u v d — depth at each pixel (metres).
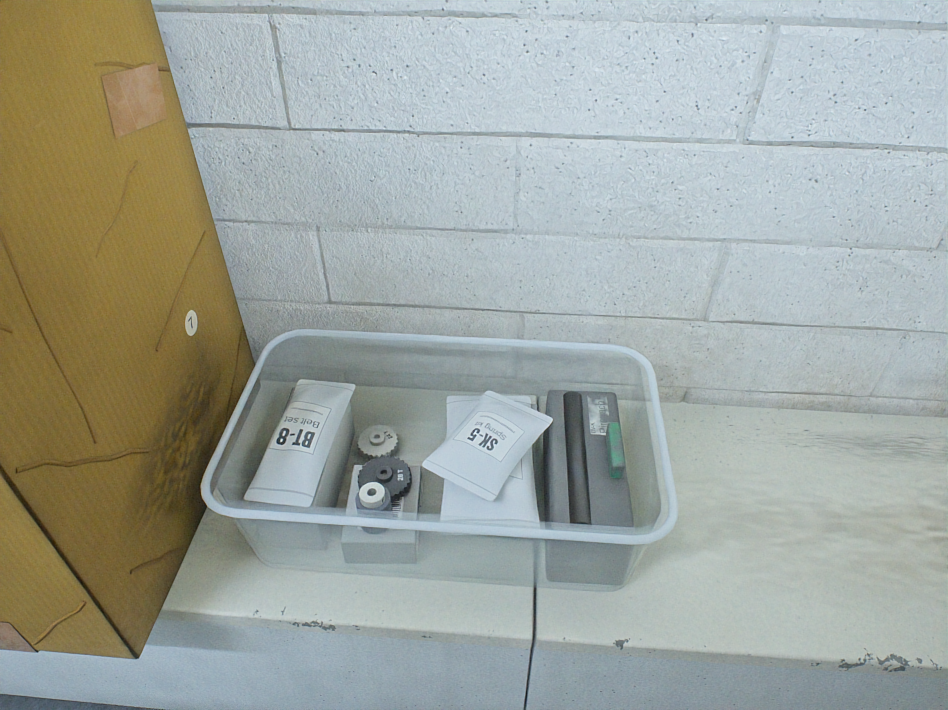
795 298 0.766
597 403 0.764
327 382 0.797
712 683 0.711
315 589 0.691
